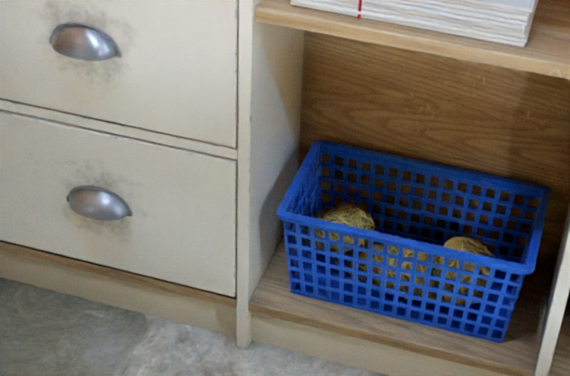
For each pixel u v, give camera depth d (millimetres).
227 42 1361
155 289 1687
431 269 1514
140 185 1543
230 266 1579
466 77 1561
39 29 1440
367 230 1505
